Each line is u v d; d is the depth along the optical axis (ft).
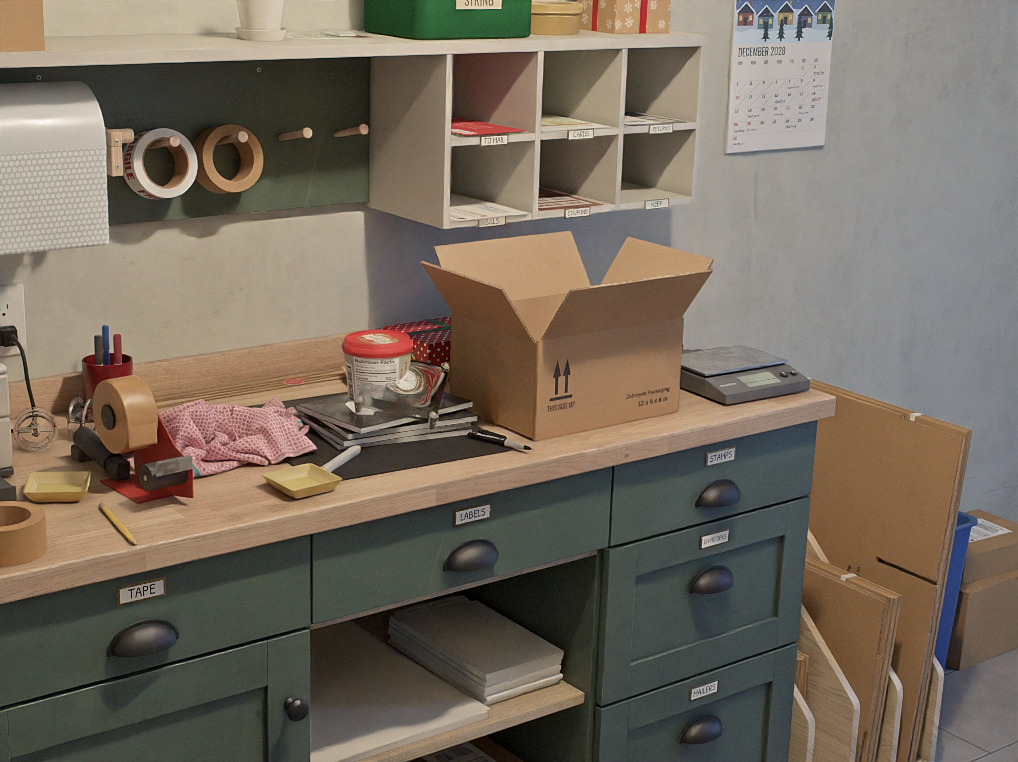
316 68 9.220
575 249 9.629
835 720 10.679
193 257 9.116
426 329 9.771
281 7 8.483
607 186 9.823
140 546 7.028
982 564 12.911
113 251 8.820
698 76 9.955
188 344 9.229
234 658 7.535
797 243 12.055
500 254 9.321
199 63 8.786
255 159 8.908
